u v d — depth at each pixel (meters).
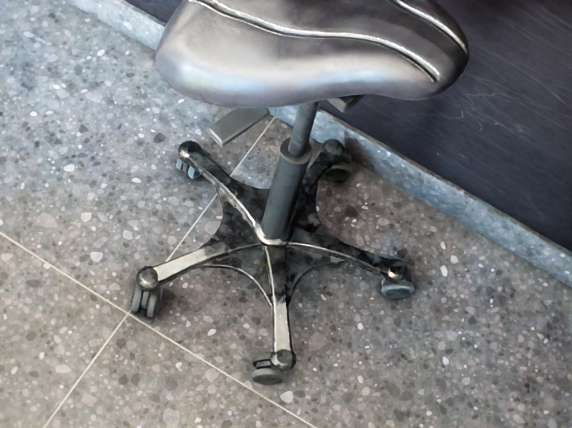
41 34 2.142
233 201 1.873
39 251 1.900
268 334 1.884
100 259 1.910
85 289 1.876
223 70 1.227
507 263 2.026
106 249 1.921
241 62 1.224
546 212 1.890
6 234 1.907
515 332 1.954
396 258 1.997
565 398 1.901
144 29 2.116
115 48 2.149
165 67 1.254
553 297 2.003
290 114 2.078
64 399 1.770
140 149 2.037
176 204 1.988
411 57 1.178
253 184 2.034
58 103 2.063
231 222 1.859
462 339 1.932
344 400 1.842
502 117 1.747
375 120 1.957
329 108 2.008
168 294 1.895
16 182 1.963
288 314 1.783
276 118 2.117
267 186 2.036
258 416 1.805
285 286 1.796
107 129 2.049
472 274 2.003
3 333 1.812
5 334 1.812
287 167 1.596
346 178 2.050
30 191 1.958
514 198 1.911
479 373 1.903
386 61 1.174
